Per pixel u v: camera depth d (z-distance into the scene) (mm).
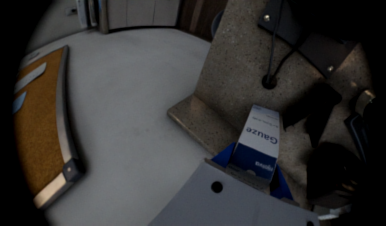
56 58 193
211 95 225
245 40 121
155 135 184
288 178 174
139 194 116
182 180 149
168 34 699
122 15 478
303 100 106
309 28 52
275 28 80
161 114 217
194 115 216
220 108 228
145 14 610
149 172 142
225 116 232
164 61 367
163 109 226
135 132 175
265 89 143
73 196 66
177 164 164
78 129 131
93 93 189
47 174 51
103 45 360
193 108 227
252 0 78
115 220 77
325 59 57
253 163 85
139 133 176
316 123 98
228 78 177
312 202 73
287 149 161
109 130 158
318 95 80
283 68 108
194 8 772
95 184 97
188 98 242
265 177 72
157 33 660
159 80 285
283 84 119
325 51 53
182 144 190
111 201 93
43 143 68
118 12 436
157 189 129
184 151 182
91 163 112
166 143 182
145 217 96
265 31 96
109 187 104
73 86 176
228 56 153
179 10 857
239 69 155
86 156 114
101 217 70
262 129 119
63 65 179
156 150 168
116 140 153
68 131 110
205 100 244
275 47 100
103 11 340
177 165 163
